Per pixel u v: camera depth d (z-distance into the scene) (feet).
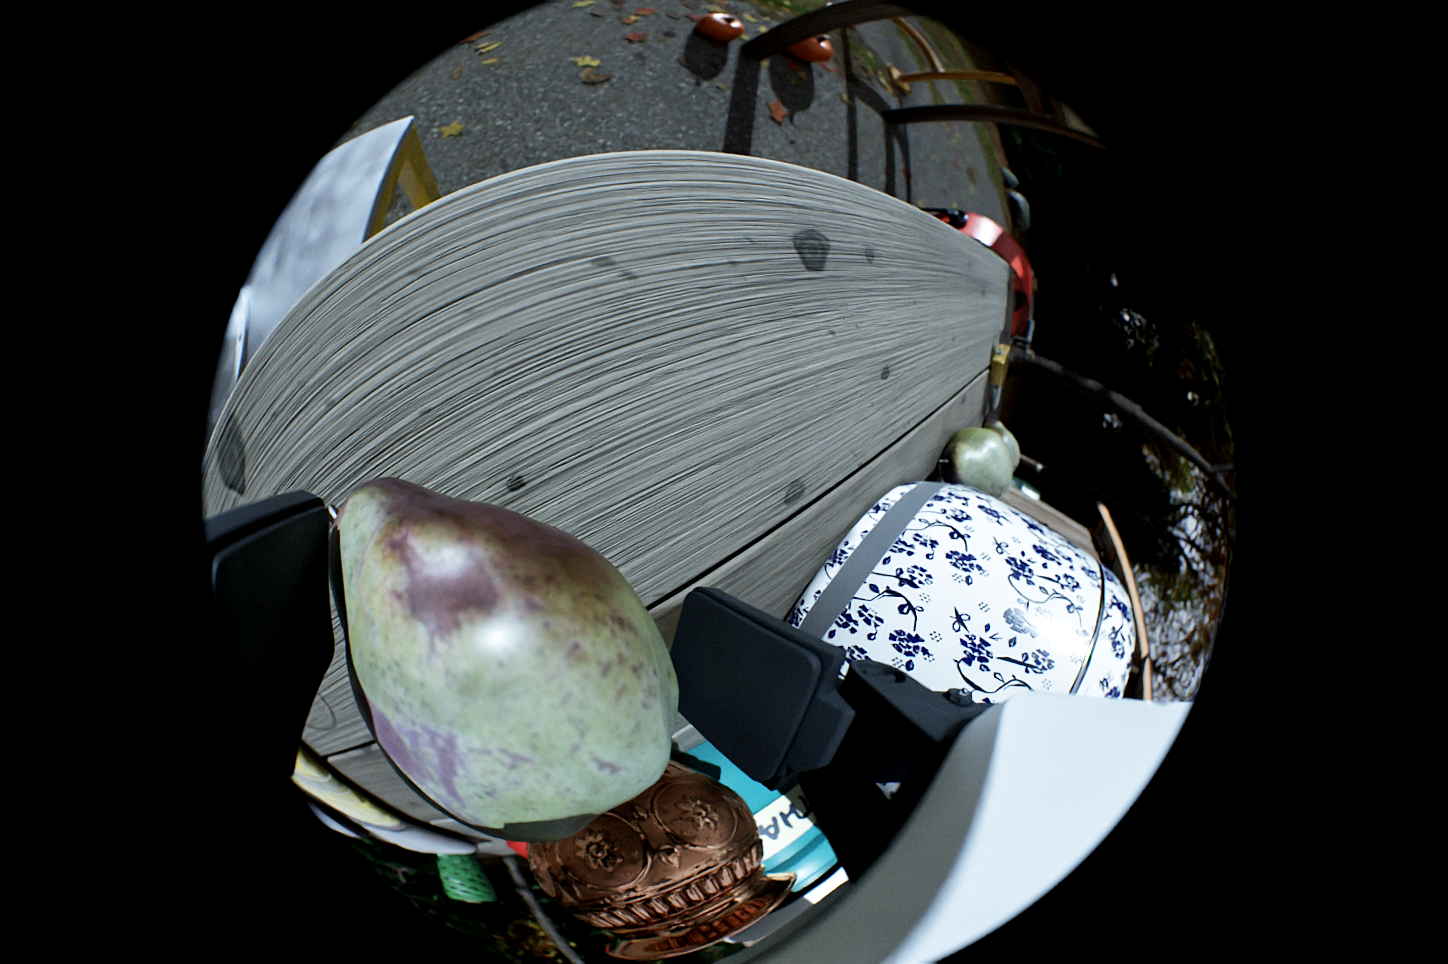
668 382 0.280
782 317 0.316
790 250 0.281
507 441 0.218
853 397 0.449
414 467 0.175
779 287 0.297
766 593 0.539
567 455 0.254
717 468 0.356
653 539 0.347
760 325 0.306
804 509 0.510
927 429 0.690
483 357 0.180
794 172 0.232
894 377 0.499
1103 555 6.066
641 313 0.237
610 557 0.323
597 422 0.258
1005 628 0.315
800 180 0.241
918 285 0.440
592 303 0.211
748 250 0.258
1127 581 4.071
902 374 0.513
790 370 0.356
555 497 0.262
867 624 0.449
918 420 0.633
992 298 0.751
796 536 0.513
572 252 0.182
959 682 0.318
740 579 0.474
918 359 0.531
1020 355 12.568
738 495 0.393
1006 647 0.298
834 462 0.488
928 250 0.420
